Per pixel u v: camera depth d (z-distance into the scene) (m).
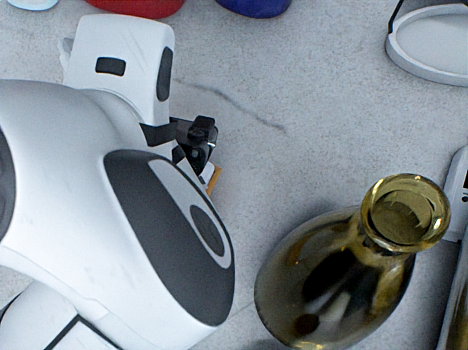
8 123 0.185
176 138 0.439
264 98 0.562
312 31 0.563
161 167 0.237
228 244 0.257
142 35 0.281
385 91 0.541
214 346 0.534
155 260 0.216
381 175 0.530
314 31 0.563
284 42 0.567
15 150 0.185
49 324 0.254
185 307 0.223
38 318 0.259
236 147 0.559
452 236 0.497
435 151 0.524
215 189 0.557
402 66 0.536
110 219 0.213
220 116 0.567
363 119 0.541
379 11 0.554
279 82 0.562
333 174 0.538
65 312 0.245
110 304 0.225
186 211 0.228
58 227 0.203
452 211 0.492
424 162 0.524
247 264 0.540
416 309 0.506
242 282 0.538
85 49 0.294
